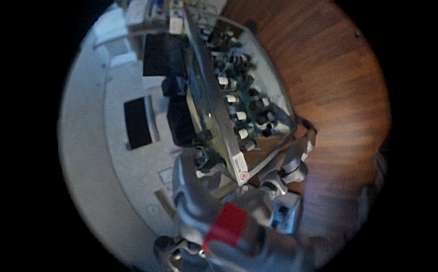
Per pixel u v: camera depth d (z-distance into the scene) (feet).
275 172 1.136
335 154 1.398
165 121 4.442
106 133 2.434
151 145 3.876
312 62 1.367
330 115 1.426
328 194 1.470
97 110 1.845
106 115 2.479
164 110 4.471
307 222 2.033
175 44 1.173
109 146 2.475
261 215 0.612
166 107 4.546
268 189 0.979
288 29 1.353
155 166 3.798
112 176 2.114
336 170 1.340
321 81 1.380
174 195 0.280
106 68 2.044
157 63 0.971
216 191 5.991
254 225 0.189
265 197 0.812
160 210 3.280
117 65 2.657
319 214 1.599
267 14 1.463
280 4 0.902
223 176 6.555
